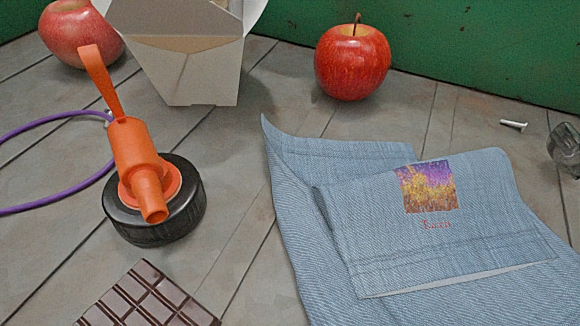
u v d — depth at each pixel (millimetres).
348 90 309
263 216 241
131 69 367
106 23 333
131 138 189
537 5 285
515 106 348
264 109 331
